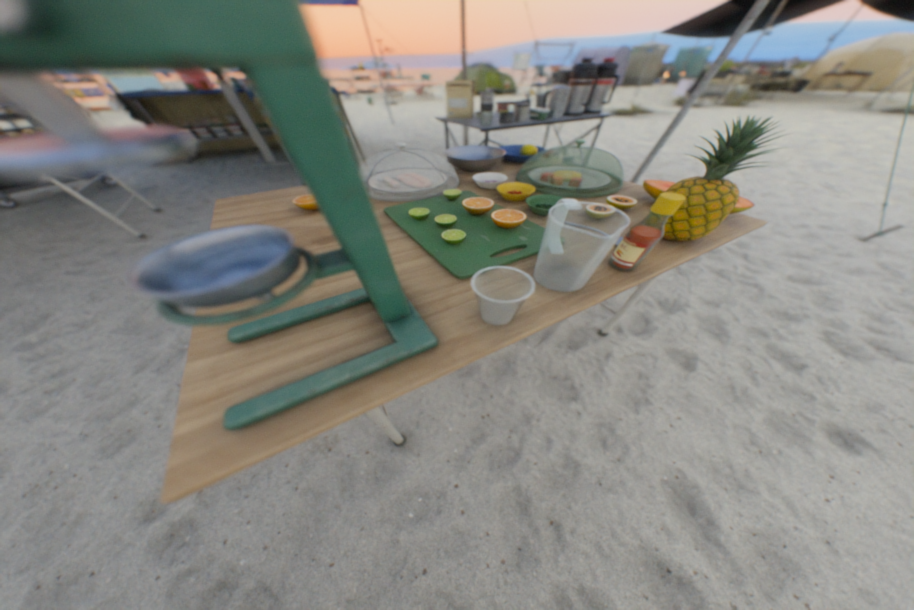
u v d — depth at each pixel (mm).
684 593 574
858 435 812
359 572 603
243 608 565
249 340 365
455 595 575
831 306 1242
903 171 2747
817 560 609
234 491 722
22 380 992
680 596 571
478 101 8903
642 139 4071
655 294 1321
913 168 2820
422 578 595
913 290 1322
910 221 1890
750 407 882
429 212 609
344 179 193
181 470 247
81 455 795
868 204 2123
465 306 412
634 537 643
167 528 665
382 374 322
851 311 1216
